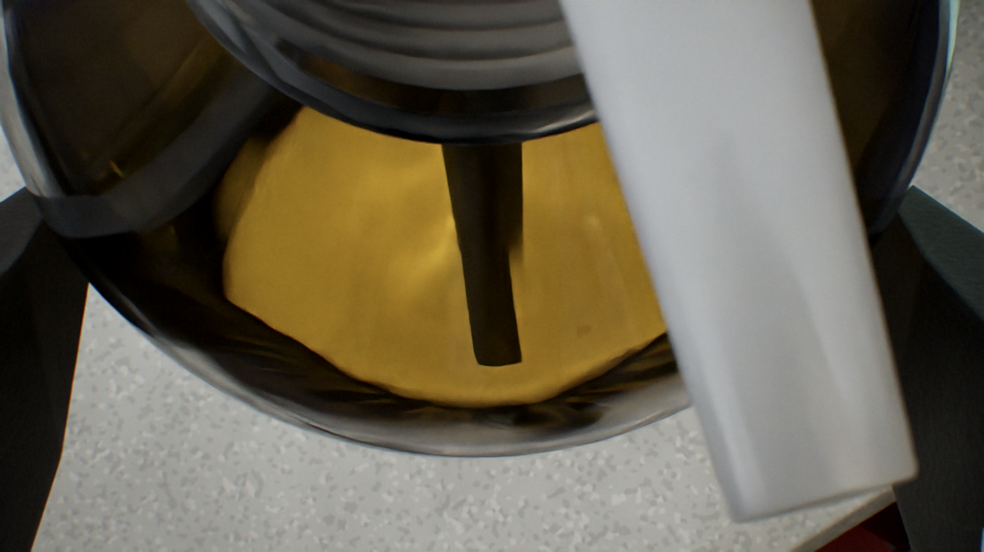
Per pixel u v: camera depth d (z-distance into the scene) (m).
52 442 0.119
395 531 0.448
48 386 0.117
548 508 0.445
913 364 0.114
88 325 0.461
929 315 0.111
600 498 0.444
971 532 0.107
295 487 0.452
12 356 0.110
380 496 0.450
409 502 0.449
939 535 0.112
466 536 0.447
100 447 0.458
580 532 0.444
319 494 0.451
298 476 0.452
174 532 0.454
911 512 0.117
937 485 0.112
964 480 0.108
